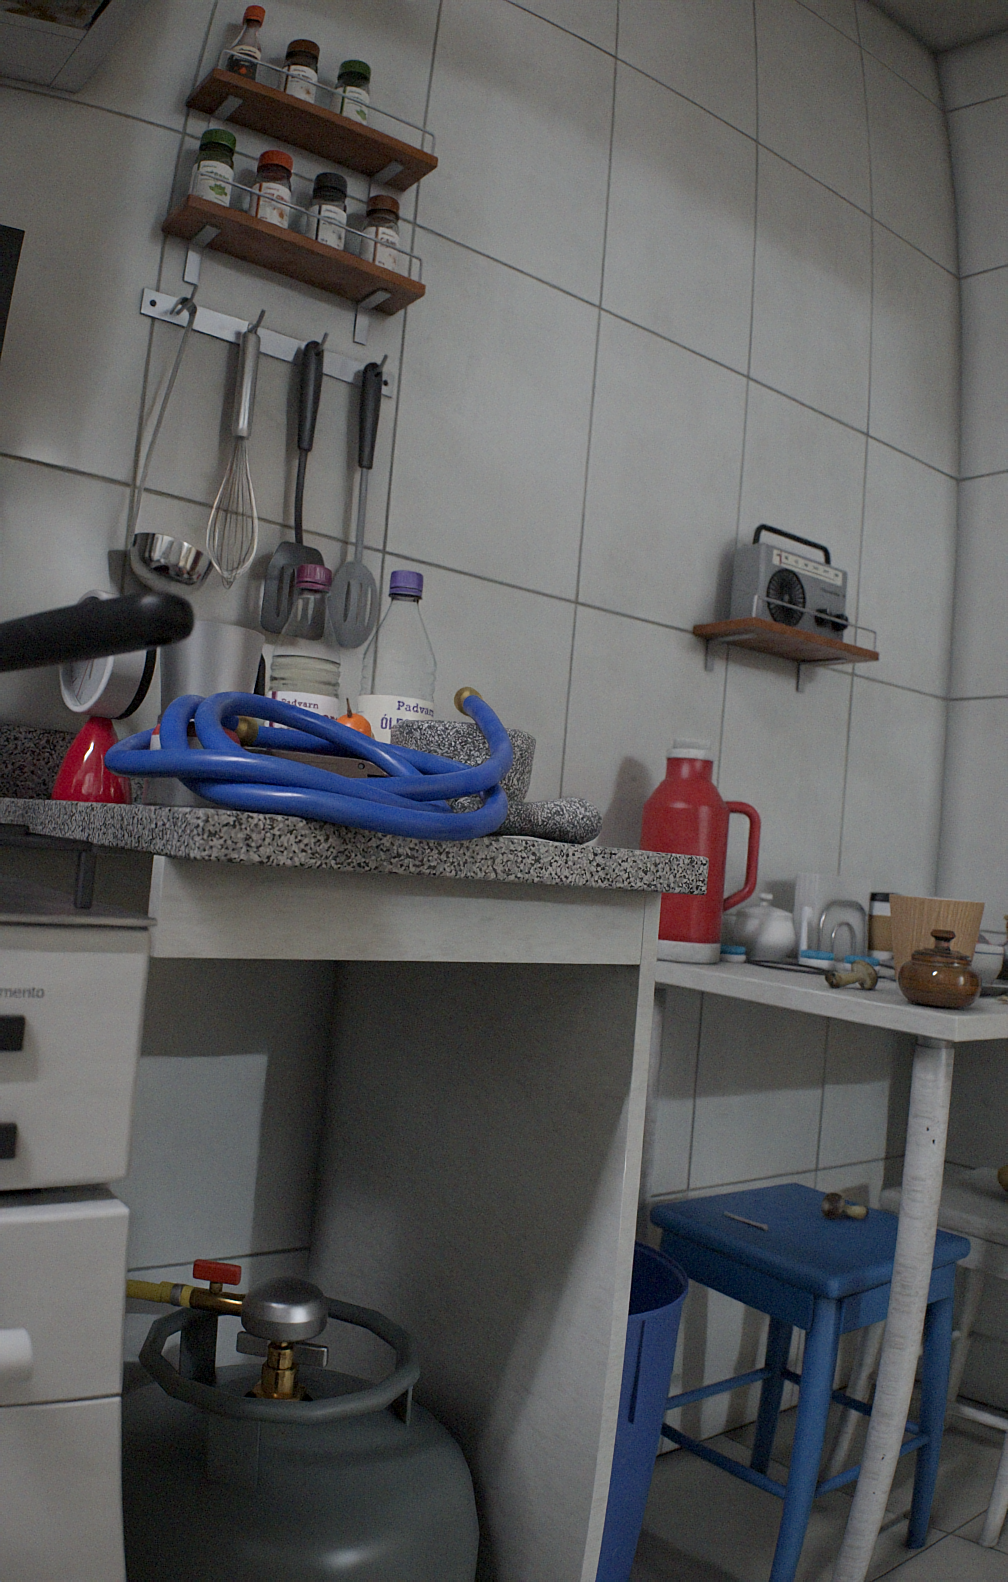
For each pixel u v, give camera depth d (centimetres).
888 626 193.3
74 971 52.0
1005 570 196.9
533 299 147.4
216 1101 123.4
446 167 139.1
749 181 172.3
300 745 91.5
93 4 94.2
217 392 122.3
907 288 197.1
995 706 196.5
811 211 181.2
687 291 164.1
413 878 78.4
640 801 159.9
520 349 146.3
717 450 168.0
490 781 79.2
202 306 121.1
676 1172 165.0
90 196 113.3
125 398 116.4
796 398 178.5
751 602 162.7
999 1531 130.7
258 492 125.3
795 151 179.2
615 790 157.1
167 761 69.2
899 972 118.8
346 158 128.8
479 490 142.8
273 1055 127.3
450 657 140.5
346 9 130.0
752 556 163.3
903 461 195.6
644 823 149.8
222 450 122.7
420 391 137.4
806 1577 128.2
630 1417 114.8
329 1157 128.3
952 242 207.0
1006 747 194.1
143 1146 118.7
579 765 153.2
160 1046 119.7
